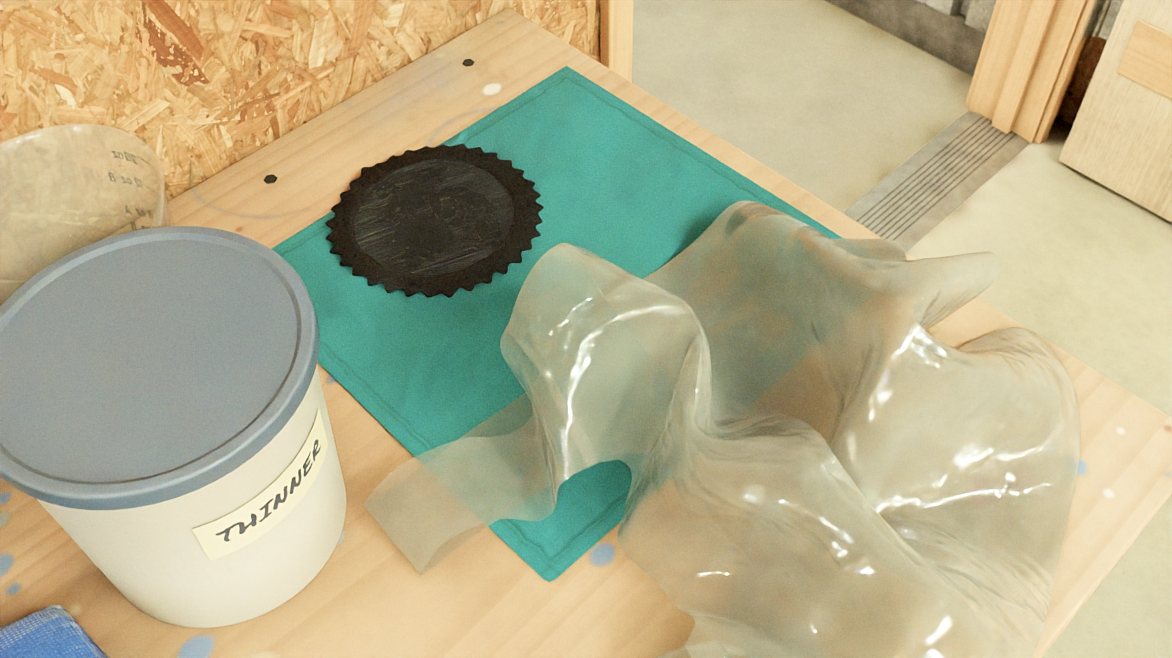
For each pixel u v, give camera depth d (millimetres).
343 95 707
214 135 653
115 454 392
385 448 540
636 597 489
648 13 2098
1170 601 1339
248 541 438
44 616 451
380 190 648
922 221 1739
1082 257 1692
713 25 2071
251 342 423
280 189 655
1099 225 1733
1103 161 1748
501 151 671
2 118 554
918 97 1933
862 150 1850
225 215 642
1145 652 1300
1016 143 1850
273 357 418
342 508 508
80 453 393
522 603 488
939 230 1732
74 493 380
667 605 486
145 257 452
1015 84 1799
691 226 628
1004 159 1828
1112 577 1360
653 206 639
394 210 638
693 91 1952
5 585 497
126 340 425
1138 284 1656
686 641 476
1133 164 1711
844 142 1863
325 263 615
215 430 398
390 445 541
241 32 626
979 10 1879
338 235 624
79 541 433
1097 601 1341
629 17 854
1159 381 1544
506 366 568
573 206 640
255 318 431
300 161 670
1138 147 1689
